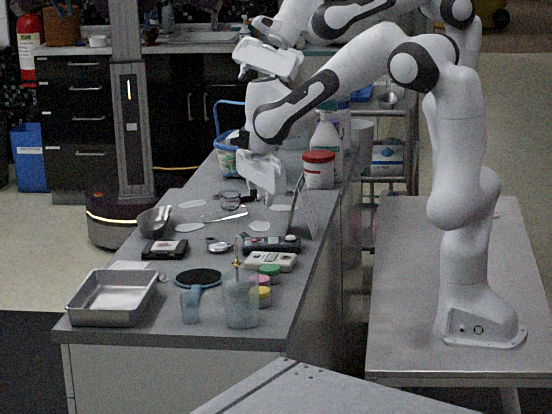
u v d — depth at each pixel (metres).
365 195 5.496
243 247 2.695
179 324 2.334
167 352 2.301
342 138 3.478
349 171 3.428
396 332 2.663
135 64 5.082
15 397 3.939
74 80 5.786
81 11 6.183
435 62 2.431
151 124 5.793
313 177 3.216
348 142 3.568
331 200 3.096
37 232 5.658
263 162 2.798
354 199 3.596
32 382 4.049
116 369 2.334
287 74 3.009
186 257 2.712
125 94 5.119
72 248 5.410
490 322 2.551
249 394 2.091
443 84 2.446
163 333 2.293
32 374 4.112
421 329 2.673
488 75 8.938
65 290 4.895
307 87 2.585
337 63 2.567
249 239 2.737
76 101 5.821
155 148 5.832
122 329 2.319
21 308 4.717
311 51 6.212
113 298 2.473
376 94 4.539
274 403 2.040
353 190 3.559
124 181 5.248
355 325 3.702
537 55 9.696
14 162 6.280
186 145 5.799
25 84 6.181
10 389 3.999
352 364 3.625
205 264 2.662
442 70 2.444
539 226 5.452
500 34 10.785
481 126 2.466
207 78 5.666
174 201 3.142
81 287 2.432
